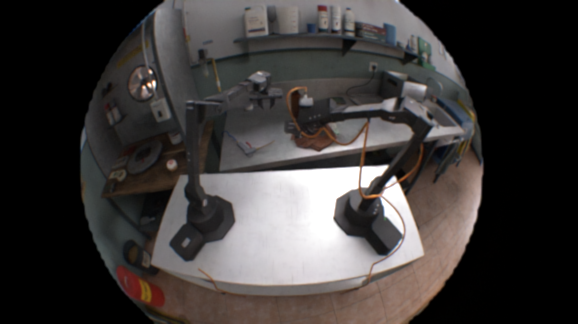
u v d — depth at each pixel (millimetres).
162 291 1008
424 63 1078
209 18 790
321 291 927
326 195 686
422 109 289
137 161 974
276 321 927
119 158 1122
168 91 704
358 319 848
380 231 497
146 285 822
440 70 1191
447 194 1495
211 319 905
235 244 562
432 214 1372
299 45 1056
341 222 587
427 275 924
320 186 720
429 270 953
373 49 1102
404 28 899
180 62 827
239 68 1110
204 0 662
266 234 586
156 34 476
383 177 434
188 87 977
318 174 767
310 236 570
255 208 665
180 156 1042
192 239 519
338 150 890
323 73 1236
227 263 512
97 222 680
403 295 883
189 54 903
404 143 945
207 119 1339
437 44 888
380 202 545
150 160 965
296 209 651
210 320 896
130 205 1285
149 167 991
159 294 918
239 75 1147
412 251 463
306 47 1072
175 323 772
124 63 739
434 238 1175
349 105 1254
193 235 530
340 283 941
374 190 467
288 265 503
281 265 504
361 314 877
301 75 1227
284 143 955
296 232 585
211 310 969
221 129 1432
